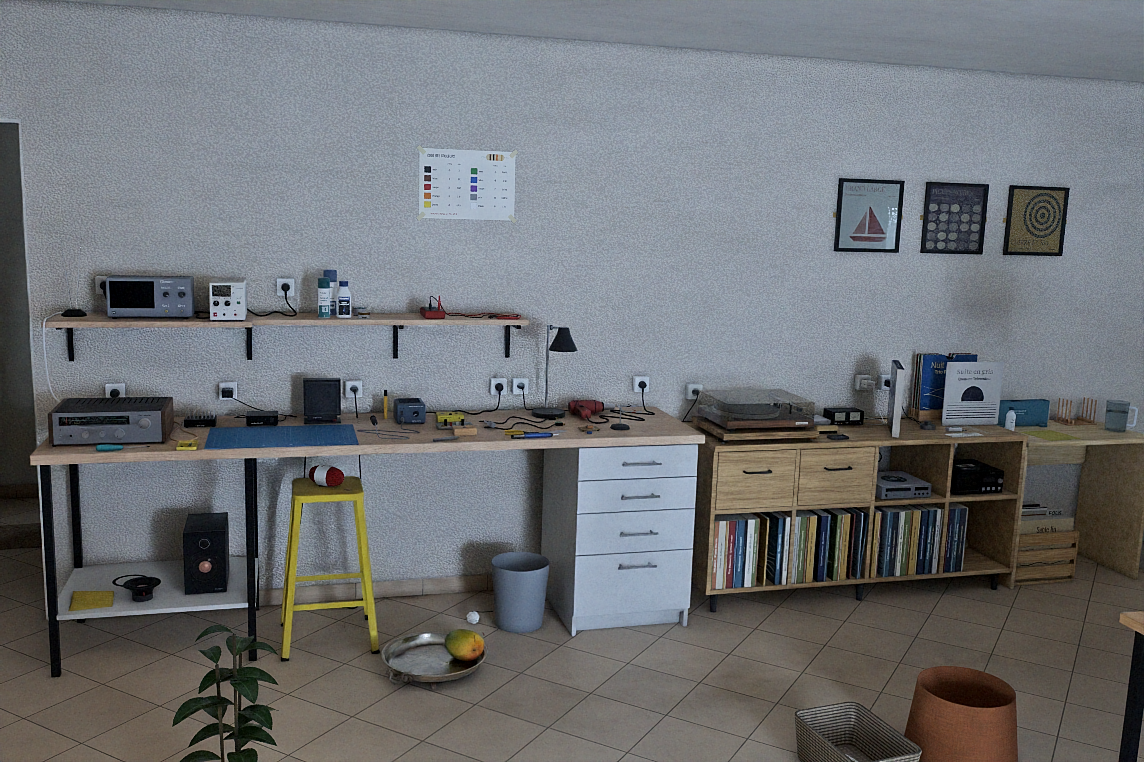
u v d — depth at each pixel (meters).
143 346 4.333
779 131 4.918
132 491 4.419
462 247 4.614
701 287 4.947
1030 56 4.643
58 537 4.372
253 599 4.051
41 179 4.127
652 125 4.749
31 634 4.267
